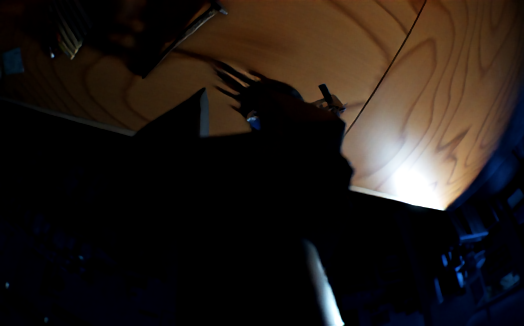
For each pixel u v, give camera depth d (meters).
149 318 2.230
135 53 0.200
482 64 0.177
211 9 0.165
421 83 0.233
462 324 1.104
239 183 0.051
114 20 0.157
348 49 0.211
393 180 0.401
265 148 0.055
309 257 0.056
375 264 3.942
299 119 0.068
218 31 0.196
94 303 1.860
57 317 1.123
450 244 1.597
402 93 0.250
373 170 0.374
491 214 2.459
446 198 0.493
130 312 2.137
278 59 0.225
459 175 0.405
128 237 1.818
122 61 0.204
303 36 0.203
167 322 2.323
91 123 0.271
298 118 0.068
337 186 0.058
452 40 0.169
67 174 1.204
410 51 0.200
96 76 0.210
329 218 0.058
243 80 0.245
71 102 0.230
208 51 0.213
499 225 2.415
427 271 1.745
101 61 0.195
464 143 0.317
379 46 0.203
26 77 0.153
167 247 0.055
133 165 0.054
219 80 0.243
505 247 2.117
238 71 0.236
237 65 0.230
